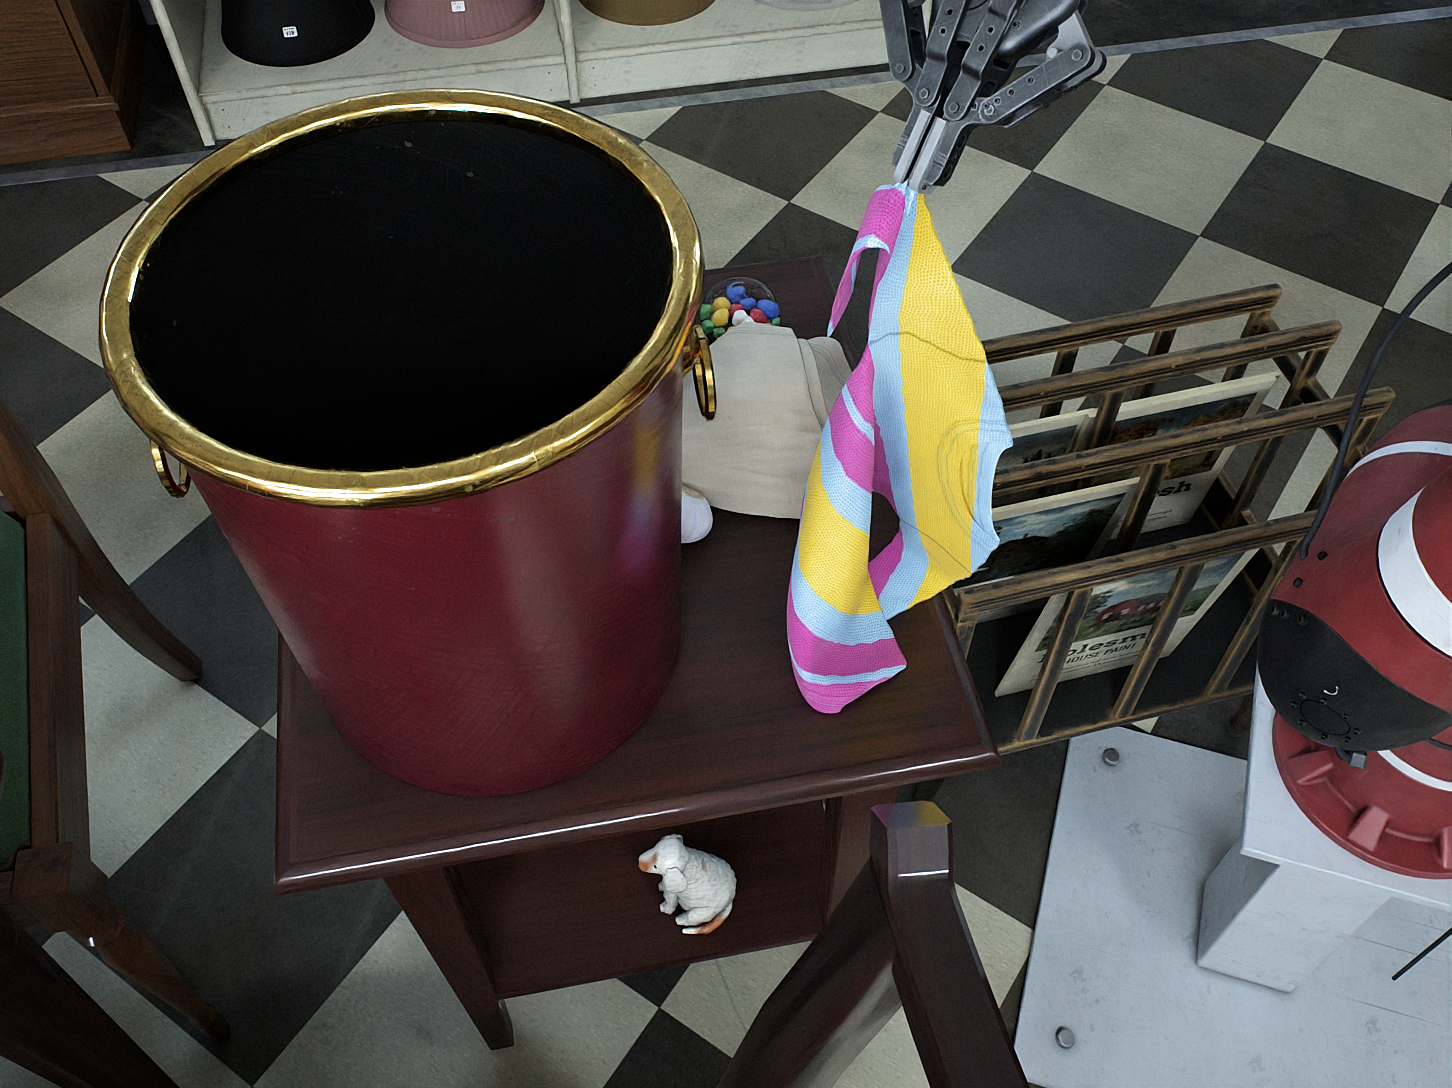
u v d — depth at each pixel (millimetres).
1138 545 1583
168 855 1526
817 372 1035
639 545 753
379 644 725
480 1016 1292
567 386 935
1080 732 1438
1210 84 2425
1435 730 768
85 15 2156
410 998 1426
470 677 754
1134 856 1508
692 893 1254
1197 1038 1386
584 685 811
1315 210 2209
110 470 1875
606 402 622
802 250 2153
